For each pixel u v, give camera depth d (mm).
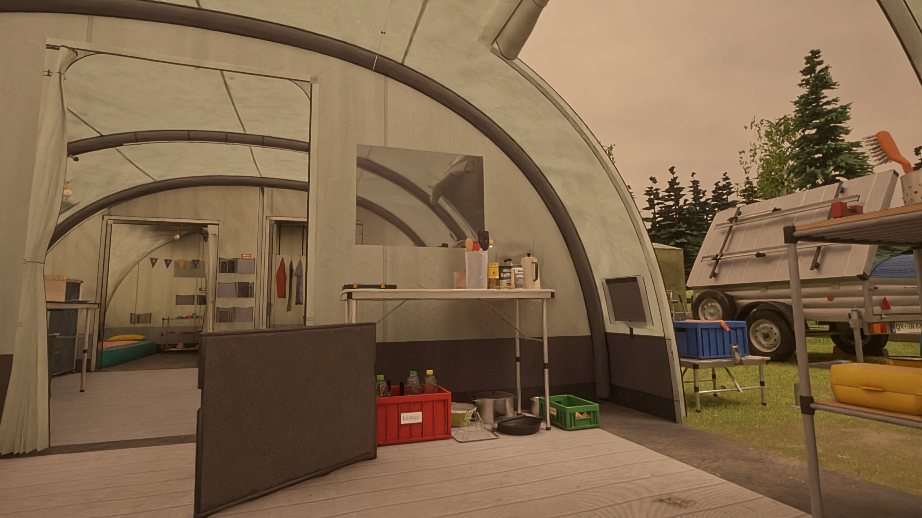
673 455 1862
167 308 6946
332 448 1706
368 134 2634
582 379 2880
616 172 2417
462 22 2202
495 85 2546
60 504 1443
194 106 3498
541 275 2876
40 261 2030
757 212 5585
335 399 1734
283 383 1571
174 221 5154
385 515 1346
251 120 3790
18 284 2046
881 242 1029
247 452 1454
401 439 2069
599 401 2958
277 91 3246
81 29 2238
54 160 2097
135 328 6781
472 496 1476
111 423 2505
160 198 5140
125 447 2057
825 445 1965
